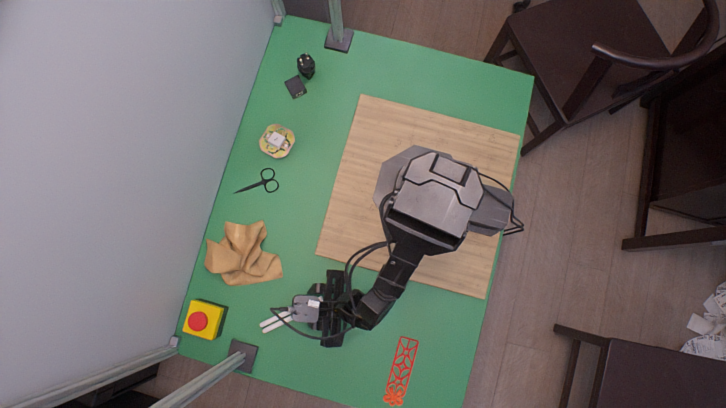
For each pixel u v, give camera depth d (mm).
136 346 740
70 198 485
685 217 1738
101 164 529
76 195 495
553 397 1659
